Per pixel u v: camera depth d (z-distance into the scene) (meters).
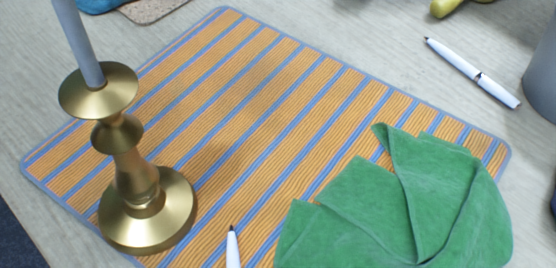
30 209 0.434
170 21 0.596
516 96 0.524
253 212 0.431
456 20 0.602
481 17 0.606
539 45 0.496
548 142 0.486
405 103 0.512
